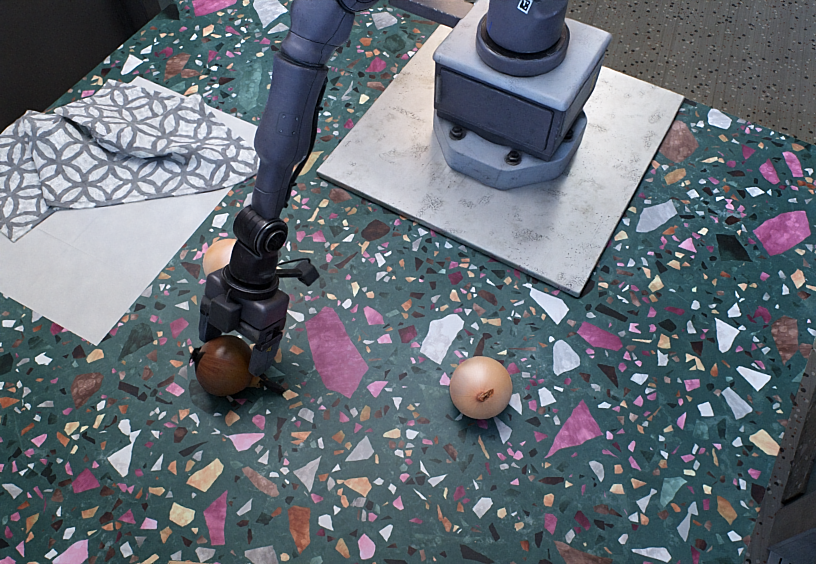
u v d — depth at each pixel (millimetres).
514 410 903
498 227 1037
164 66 1247
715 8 2484
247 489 854
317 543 820
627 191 1070
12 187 1100
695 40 2397
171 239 1050
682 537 819
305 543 820
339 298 993
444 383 924
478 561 808
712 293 991
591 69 969
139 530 830
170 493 852
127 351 953
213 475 863
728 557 807
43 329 973
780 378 922
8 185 1103
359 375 931
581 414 899
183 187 1096
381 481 857
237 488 855
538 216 1047
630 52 2369
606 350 946
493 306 984
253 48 1270
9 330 972
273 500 847
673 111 1156
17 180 1108
